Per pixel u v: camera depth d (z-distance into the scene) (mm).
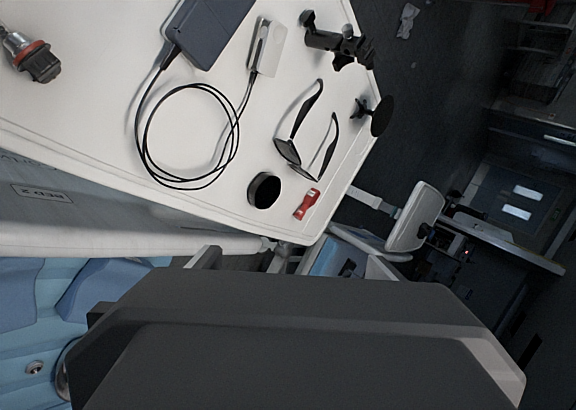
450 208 7873
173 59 328
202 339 69
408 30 2530
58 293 693
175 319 74
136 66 321
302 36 475
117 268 705
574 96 6012
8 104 261
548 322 4454
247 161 506
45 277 662
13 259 539
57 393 767
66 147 308
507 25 4815
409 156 4091
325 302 83
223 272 94
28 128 278
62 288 696
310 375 62
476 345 77
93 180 338
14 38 230
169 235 520
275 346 69
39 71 240
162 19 320
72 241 386
